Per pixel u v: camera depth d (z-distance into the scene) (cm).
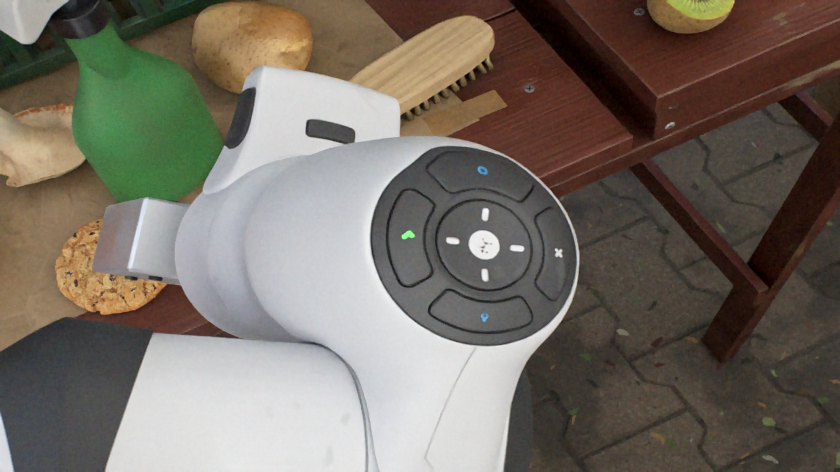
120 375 35.6
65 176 84.5
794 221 131.0
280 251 39.1
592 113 83.4
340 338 38.7
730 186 177.0
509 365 37.1
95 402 34.6
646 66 80.2
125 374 35.7
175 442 35.1
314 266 37.2
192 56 89.1
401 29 88.7
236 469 35.8
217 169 49.6
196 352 38.1
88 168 84.7
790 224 132.0
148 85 72.8
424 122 84.2
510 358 36.8
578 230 175.3
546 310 36.8
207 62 83.7
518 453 41.3
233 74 82.9
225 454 35.8
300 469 36.6
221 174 48.3
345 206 36.2
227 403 36.6
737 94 85.8
